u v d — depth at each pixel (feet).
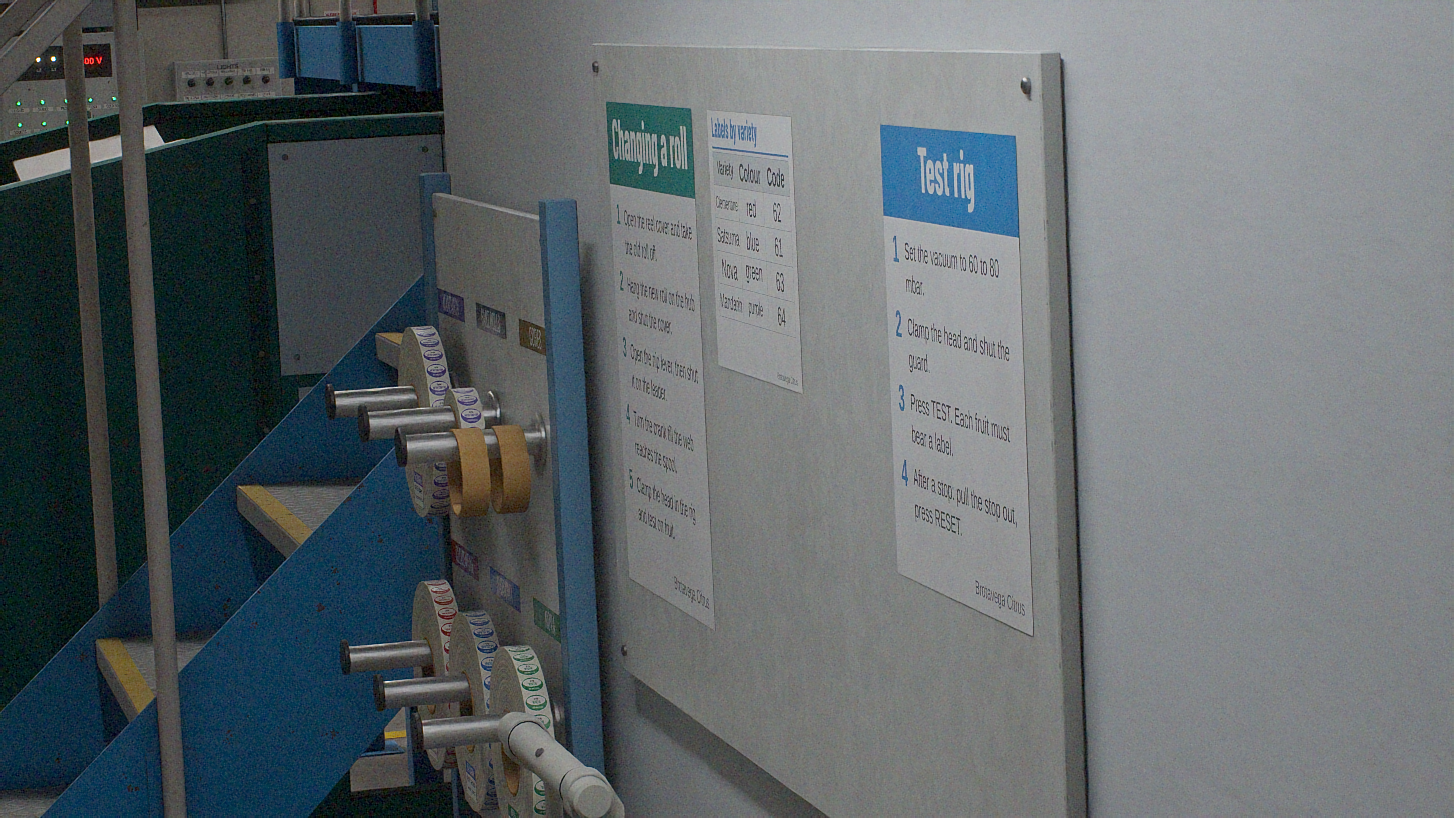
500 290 11.793
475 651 11.877
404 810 20.964
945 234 7.593
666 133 9.848
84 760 16.715
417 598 12.896
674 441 10.016
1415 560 5.645
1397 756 5.762
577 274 10.951
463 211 12.312
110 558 16.682
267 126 20.373
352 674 14.652
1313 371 5.966
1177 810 6.702
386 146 20.554
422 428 11.919
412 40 24.124
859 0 8.241
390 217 20.600
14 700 16.607
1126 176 6.716
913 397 7.889
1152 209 6.603
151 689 15.377
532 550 11.600
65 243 20.152
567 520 11.019
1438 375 5.520
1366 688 5.856
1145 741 6.835
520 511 11.301
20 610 20.290
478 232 12.082
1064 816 7.146
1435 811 5.642
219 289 20.394
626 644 10.783
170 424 20.399
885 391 8.088
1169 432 6.602
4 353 20.127
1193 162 6.398
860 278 8.209
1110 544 6.938
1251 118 6.136
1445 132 5.437
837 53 8.254
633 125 10.210
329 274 20.543
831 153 8.358
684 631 10.071
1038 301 7.073
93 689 16.693
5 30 16.302
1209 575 6.467
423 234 12.936
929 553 7.860
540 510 11.431
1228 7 6.197
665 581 10.240
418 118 20.581
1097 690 7.066
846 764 8.609
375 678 11.999
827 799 8.791
